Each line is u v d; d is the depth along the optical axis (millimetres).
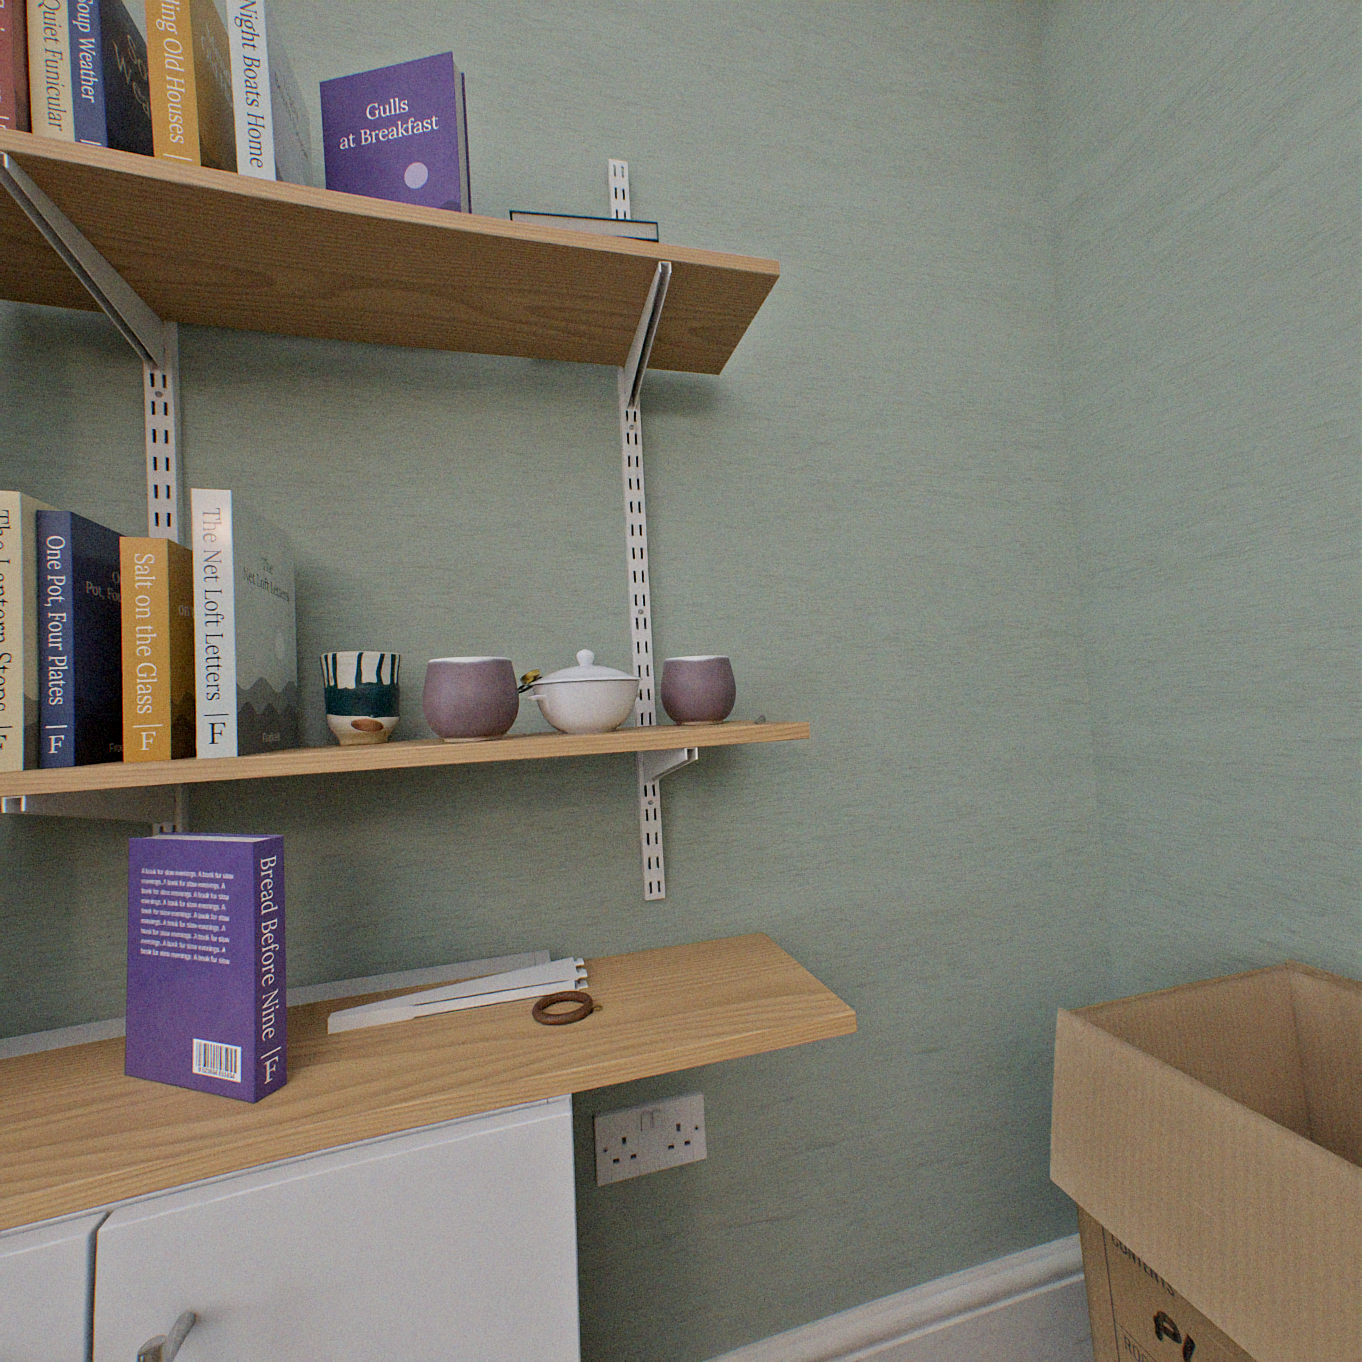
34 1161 437
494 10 890
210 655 569
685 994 616
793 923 923
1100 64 1043
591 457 887
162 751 572
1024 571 1073
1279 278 815
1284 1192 476
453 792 812
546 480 868
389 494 814
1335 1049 720
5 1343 385
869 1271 921
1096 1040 620
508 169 881
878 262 1034
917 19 1081
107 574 606
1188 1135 537
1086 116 1066
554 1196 468
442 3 872
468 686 613
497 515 848
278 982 498
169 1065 513
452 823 809
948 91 1091
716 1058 527
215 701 568
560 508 871
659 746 644
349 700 682
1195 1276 521
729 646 924
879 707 983
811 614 962
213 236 621
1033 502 1087
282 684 689
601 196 915
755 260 707
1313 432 784
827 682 962
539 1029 562
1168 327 943
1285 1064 743
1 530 537
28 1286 390
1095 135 1051
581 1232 820
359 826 780
